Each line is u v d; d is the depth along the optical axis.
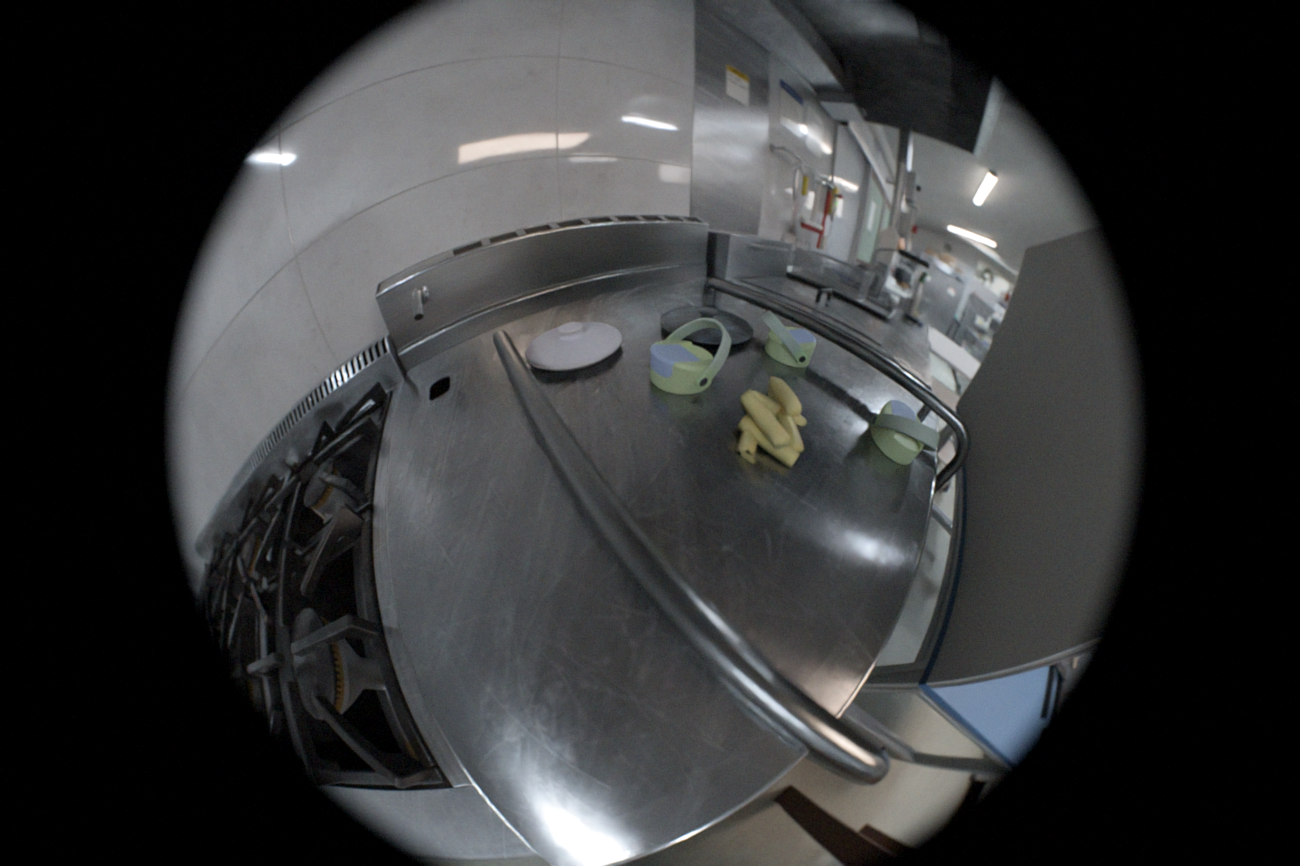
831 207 0.900
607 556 0.156
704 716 0.084
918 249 3.346
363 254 0.195
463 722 0.058
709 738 0.072
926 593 0.656
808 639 0.111
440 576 0.129
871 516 0.168
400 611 0.099
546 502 0.182
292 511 0.088
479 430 0.232
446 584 0.126
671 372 0.256
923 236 2.997
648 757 0.064
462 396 0.273
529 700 0.084
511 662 0.099
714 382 0.289
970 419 0.438
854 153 0.715
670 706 0.089
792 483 0.196
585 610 0.130
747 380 0.295
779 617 0.124
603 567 0.151
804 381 0.301
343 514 0.120
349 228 0.136
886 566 0.135
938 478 0.235
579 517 0.175
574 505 0.182
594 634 0.120
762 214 0.759
